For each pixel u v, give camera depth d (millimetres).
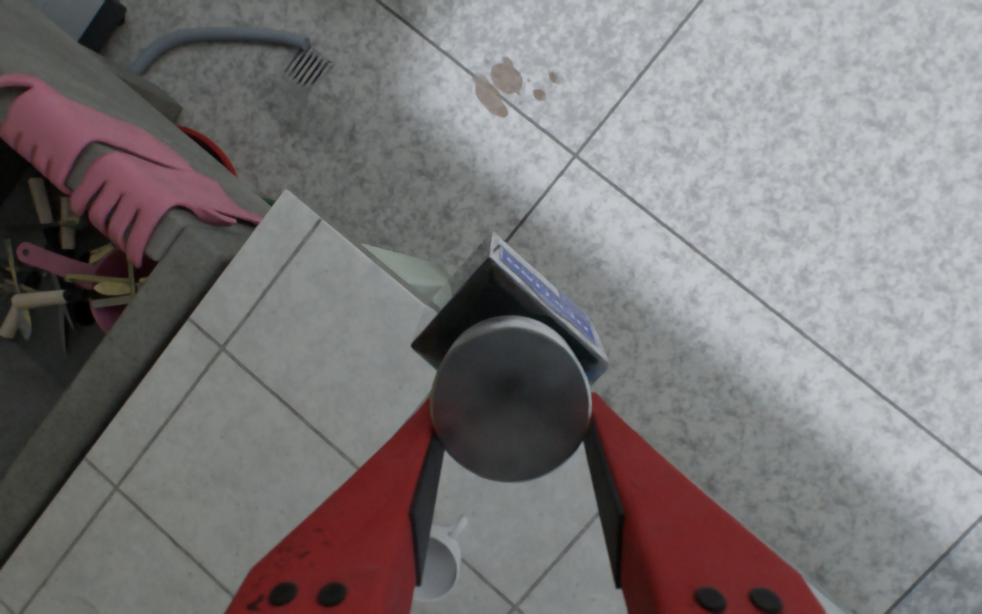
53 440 599
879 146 1194
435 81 1319
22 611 587
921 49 1178
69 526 576
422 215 1332
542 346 126
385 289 524
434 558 517
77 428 595
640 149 1260
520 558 514
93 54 1186
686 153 1247
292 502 543
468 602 522
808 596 80
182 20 1400
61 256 800
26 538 584
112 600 572
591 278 1283
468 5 1303
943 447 1193
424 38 1319
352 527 99
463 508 520
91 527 573
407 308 522
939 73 1175
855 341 1211
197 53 1397
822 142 1209
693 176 1246
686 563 87
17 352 929
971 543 1191
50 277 931
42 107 580
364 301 527
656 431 1272
